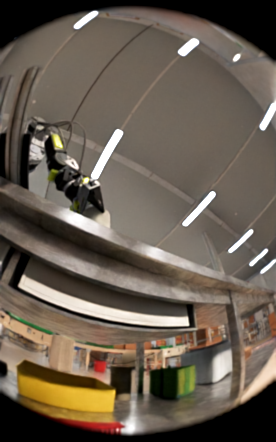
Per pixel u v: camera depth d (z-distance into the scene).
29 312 0.264
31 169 0.378
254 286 0.523
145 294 0.289
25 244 0.221
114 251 0.296
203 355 0.525
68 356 1.483
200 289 0.376
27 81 0.115
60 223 0.256
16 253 0.224
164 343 9.247
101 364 1.967
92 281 0.261
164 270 0.335
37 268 0.242
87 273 0.256
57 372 0.334
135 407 0.186
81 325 0.241
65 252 0.261
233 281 0.429
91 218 0.401
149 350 2.471
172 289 0.328
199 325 0.878
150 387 0.384
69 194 0.456
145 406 0.192
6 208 0.237
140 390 0.404
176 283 0.349
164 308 0.325
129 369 0.451
